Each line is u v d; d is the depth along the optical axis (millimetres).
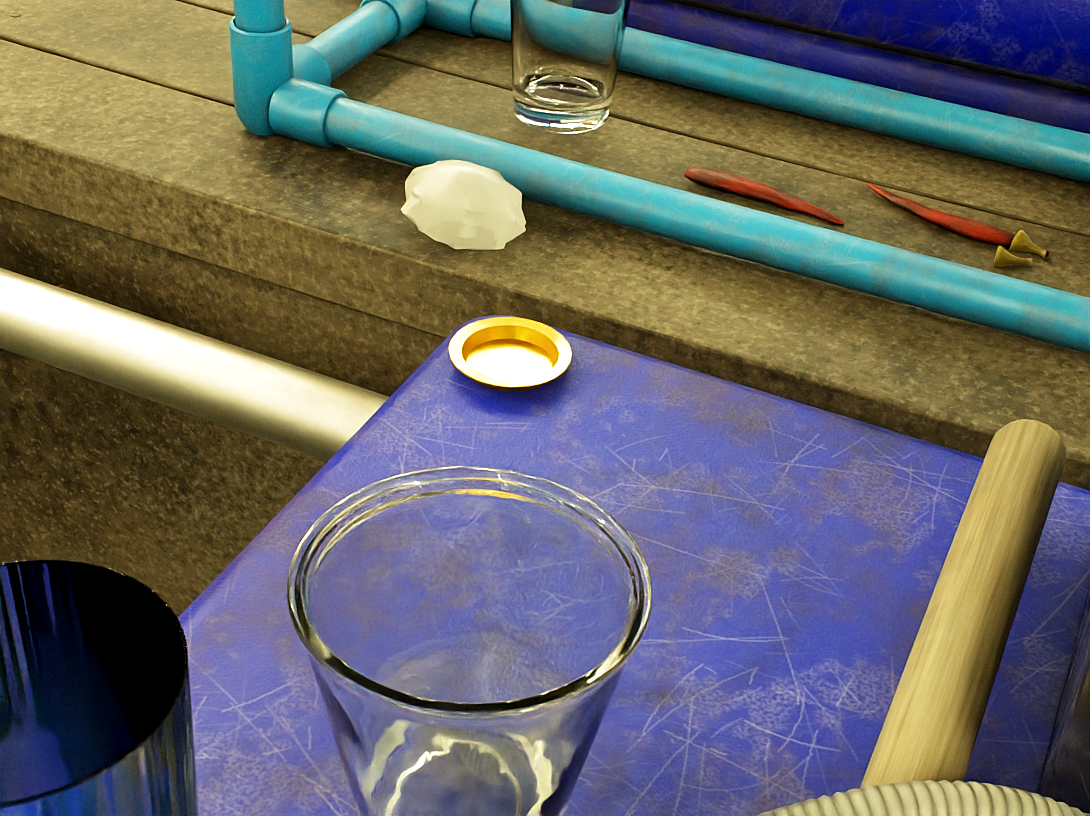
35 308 822
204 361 793
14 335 826
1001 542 486
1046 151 873
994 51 922
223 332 883
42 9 984
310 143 863
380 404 770
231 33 840
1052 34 903
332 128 847
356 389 780
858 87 907
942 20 924
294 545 517
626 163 876
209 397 790
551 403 590
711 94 954
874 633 503
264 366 789
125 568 1048
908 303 760
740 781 450
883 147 911
